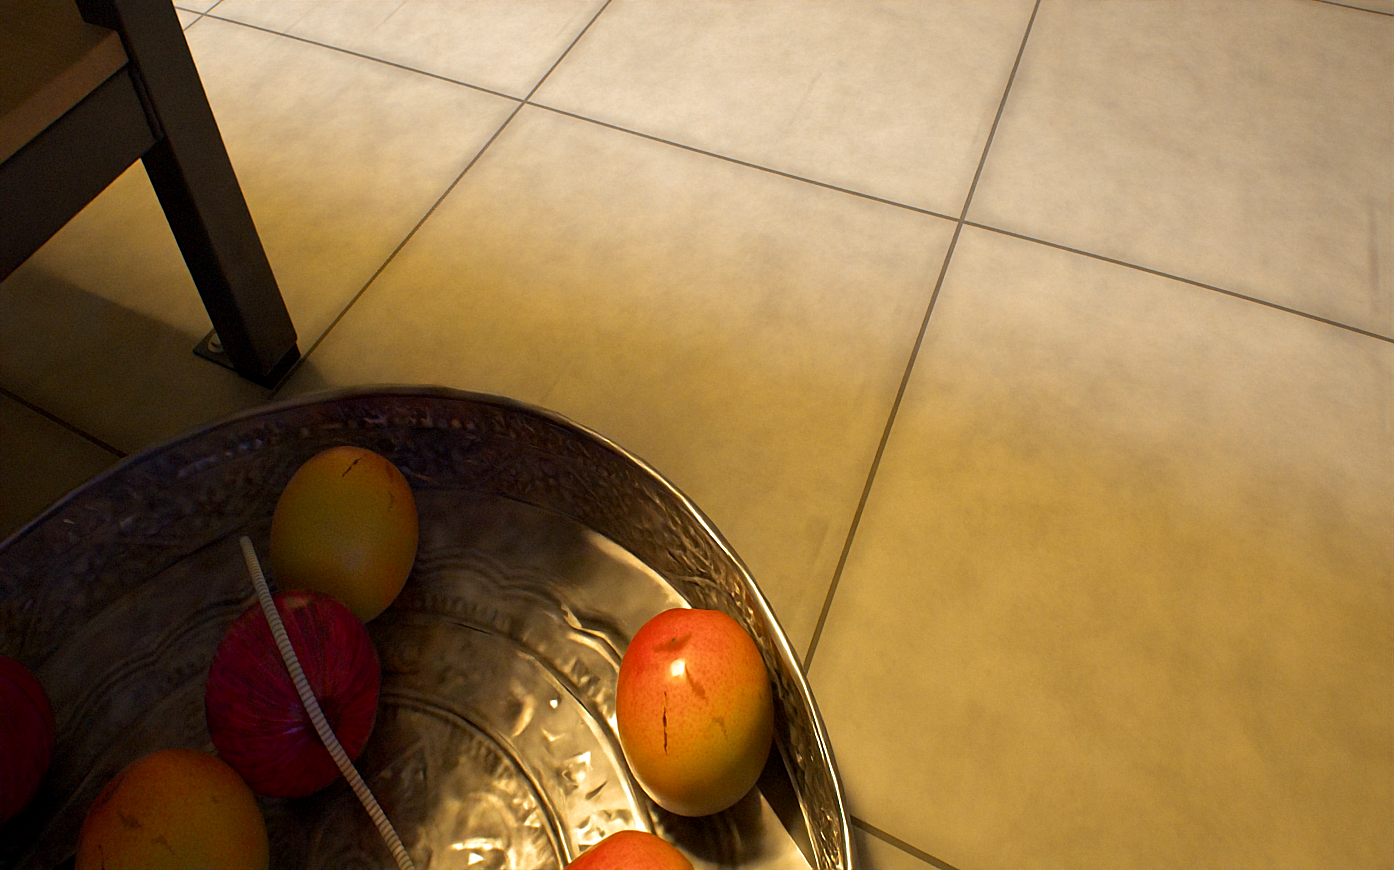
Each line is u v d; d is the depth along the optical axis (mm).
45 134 463
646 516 511
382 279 706
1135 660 497
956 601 522
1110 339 635
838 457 586
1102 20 874
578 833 450
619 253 712
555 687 495
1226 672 491
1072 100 801
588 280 696
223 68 898
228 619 528
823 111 810
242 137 826
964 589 527
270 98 862
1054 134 774
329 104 851
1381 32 847
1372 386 600
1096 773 463
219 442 527
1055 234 701
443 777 470
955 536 548
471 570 540
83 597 522
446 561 544
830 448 590
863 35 879
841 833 373
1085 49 846
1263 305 647
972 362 628
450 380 641
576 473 530
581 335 661
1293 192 717
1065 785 460
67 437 626
